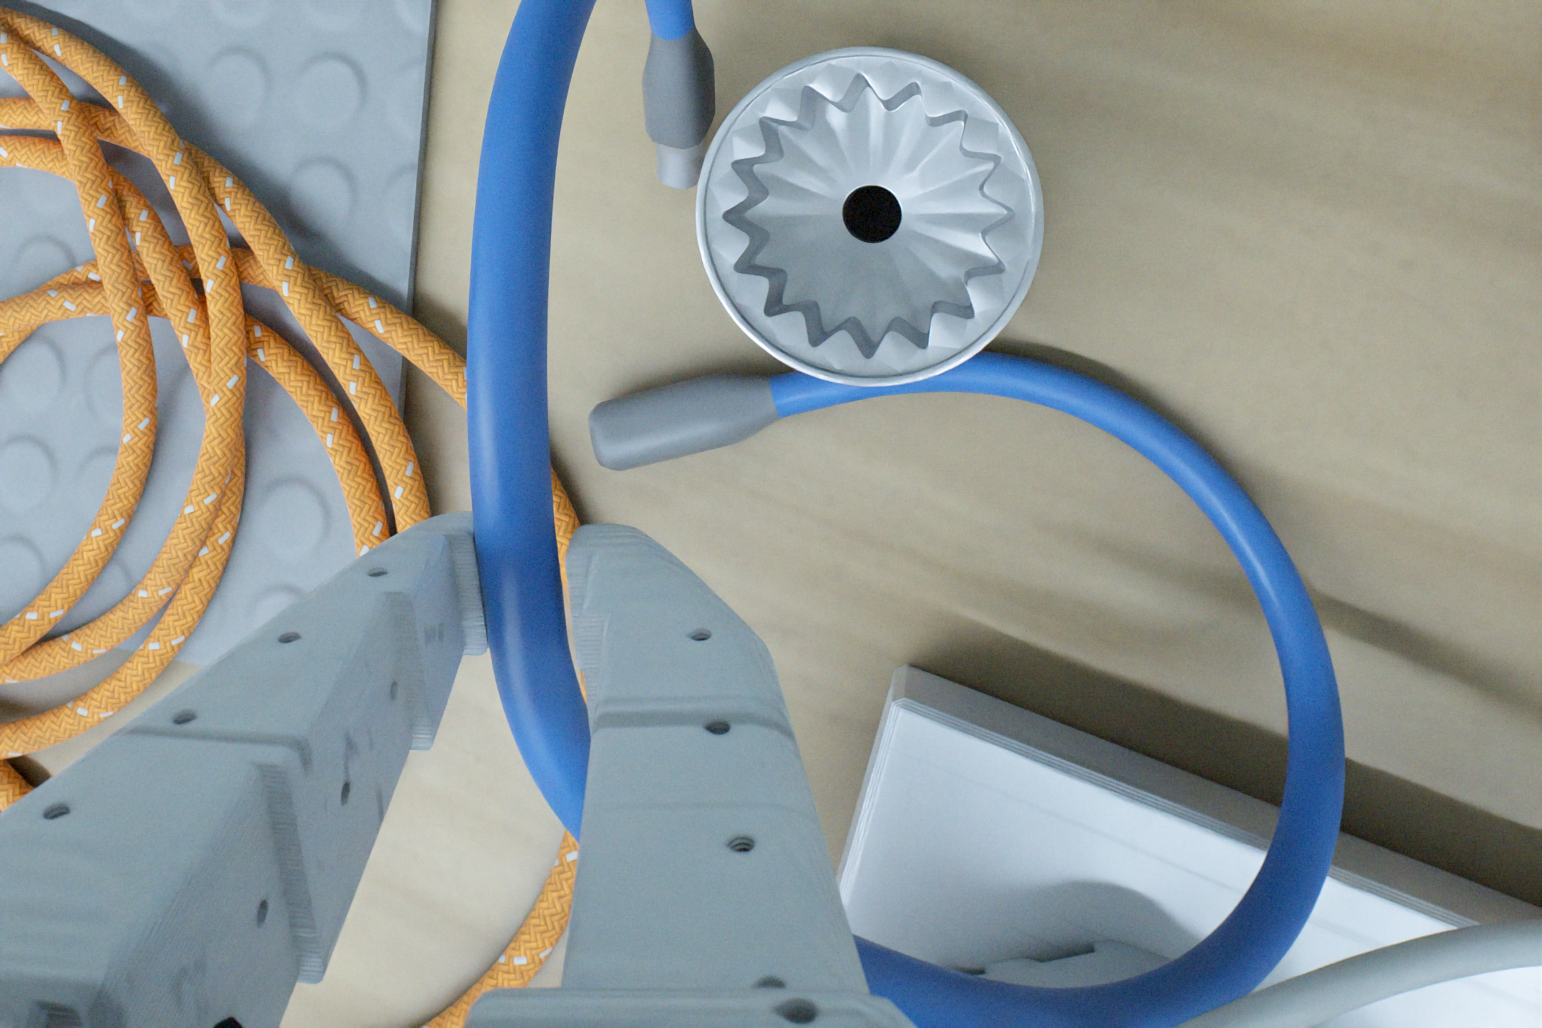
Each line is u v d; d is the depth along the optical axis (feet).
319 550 0.799
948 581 0.705
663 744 0.262
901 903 0.641
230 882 0.253
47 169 0.852
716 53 0.762
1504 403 0.638
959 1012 0.463
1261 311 0.671
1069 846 0.621
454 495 0.789
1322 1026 0.587
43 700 0.860
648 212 0.767
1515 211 0.642
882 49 0.577
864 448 0.723
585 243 0.776
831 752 0.717
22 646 0.820
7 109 0.861
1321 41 0.672
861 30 0.739
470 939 0.767
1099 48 0.702
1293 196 0.671
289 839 0.271
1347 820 0.645
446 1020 0.748
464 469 0.788
